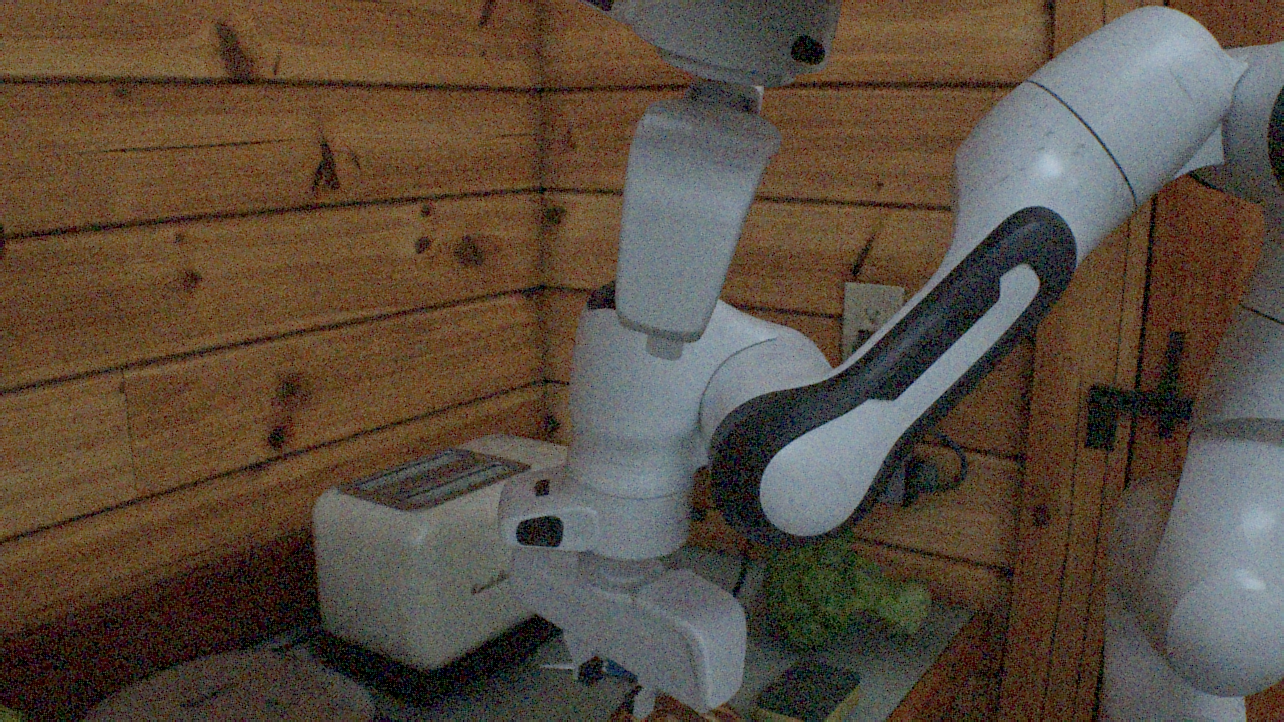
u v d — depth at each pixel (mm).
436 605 956
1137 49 613
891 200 1157
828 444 594
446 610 964
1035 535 1116
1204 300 979
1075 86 621
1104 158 615
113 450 948
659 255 413
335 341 1158
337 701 793
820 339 1236
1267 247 693
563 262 1420
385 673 994
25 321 861
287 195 1077
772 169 1228
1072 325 1054
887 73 1130
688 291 417
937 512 1195
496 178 1340
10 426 861
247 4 1001
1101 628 1093
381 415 1230
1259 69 625
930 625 1154
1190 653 655
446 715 968
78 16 859
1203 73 607
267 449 1099
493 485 1033
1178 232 980
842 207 1192
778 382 628
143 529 984
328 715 773
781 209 1232
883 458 609
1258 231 940
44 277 870
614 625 750
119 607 950
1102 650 1108
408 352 1253
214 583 1038
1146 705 764
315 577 1150
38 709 888
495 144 1329
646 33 441
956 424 1164
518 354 1422
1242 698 769
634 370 654
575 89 1361
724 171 408
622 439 671
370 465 1225
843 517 612
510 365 1411
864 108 1153
